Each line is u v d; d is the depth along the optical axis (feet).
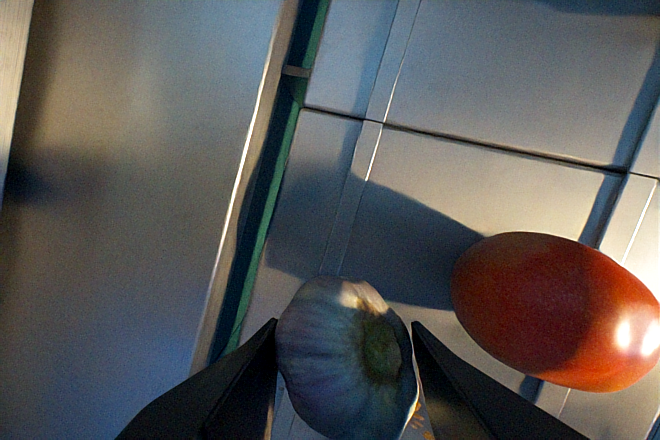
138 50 0.733
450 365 0.303
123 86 0.749
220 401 0.279
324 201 0.811
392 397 0.352
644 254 0.645
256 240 1.300
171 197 0.729
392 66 0.743
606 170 0.659
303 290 0.415
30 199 0.845
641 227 0.644
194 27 0.693
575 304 0.480
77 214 0.805
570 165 0.671
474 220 0.722
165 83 0.719
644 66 0.631
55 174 0.818
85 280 0.808
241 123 0.674
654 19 0.623
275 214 0.849
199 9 0.687
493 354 0.576
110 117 0.763
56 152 0.813
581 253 0.519
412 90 0.743
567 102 0.666
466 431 0.258
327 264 0.808
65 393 0.845
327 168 0.805
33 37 0.815
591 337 0.471
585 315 0.474
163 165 0.730
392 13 0.747
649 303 0.479
